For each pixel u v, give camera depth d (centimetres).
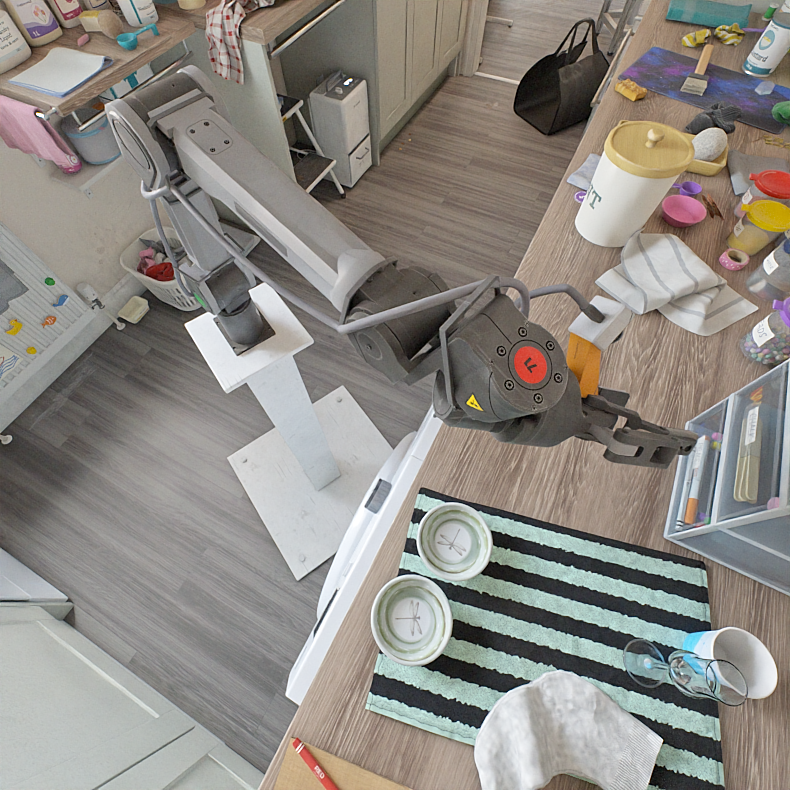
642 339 68.4
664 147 66.5
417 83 236.8
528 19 323.3
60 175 143.3
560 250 78.5
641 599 49.9
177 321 187.3
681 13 119.7
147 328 185.8
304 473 151.0
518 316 25.4
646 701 45.2
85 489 151.1
